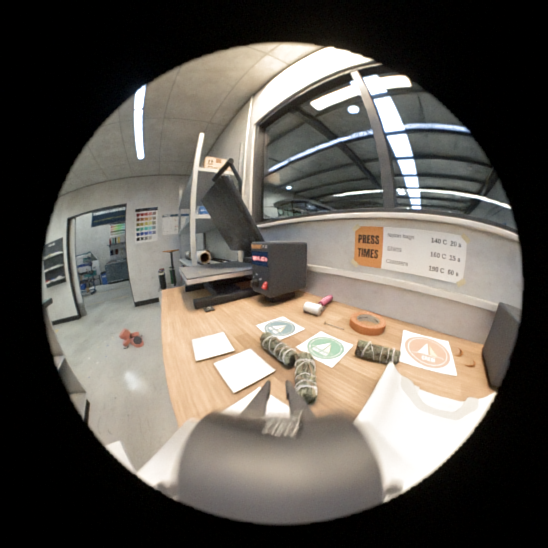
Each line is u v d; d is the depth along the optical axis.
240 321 0.490
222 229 0.834
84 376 0.472
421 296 0.390
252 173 1.020
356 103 1.867
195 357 0.296
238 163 1.051
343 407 0.190
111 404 0.454
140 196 1.939
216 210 0.720
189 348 0.331
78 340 0.824
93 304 2.041
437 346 0.274
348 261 0.593
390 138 2.976
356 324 0.414
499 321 0.108
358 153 4.501
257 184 1.028
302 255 0.657
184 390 0.208
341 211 0.589
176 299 0.662
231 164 0.558
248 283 0.968
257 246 0.593
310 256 0.739
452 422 0.072
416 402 0.148
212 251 1.927
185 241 2.846
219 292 0.655
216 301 0.613
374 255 0.504
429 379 0.189
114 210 3.846
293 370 0.287
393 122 2.159
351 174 6.563
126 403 0.552
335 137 3.619
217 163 0.992
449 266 0.299
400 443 0.092
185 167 2.125
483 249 0.188
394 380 0.190
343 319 0.497
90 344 0.911
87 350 0.792
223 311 0.559
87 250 3.208
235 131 1.112
